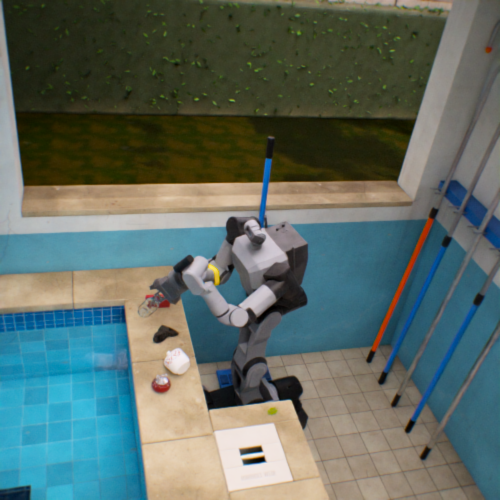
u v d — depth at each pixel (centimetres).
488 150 296.7
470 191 309.7
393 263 377.4
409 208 352.9
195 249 330.5
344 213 342.4
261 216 323.7
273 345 395.1
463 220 337.0
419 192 347.4
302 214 335.0
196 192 325.4
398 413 373.6
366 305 394.8
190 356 276.7
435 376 334.2
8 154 270.8
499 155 305.3
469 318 308.6
